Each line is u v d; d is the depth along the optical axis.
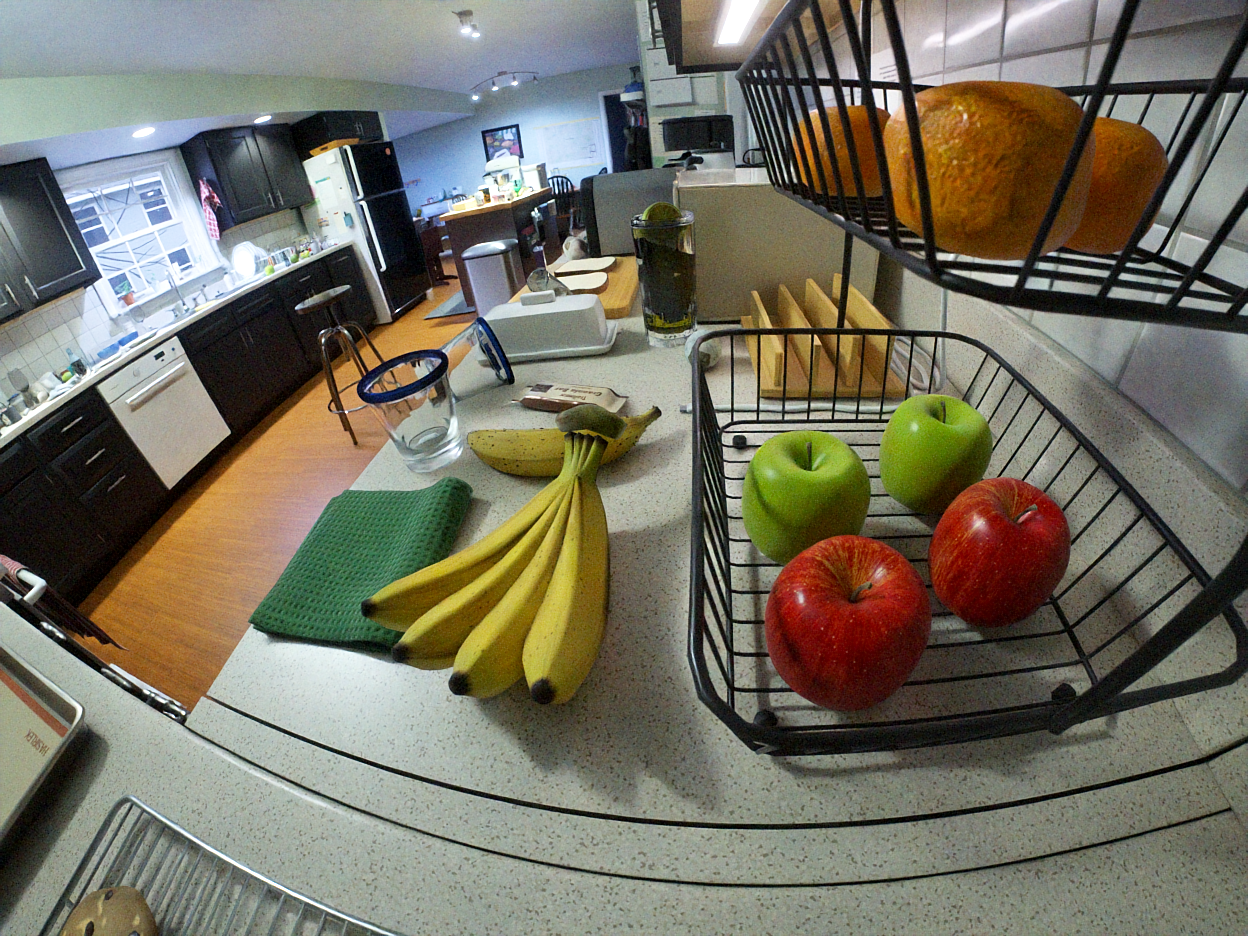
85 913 0.096
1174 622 0.059
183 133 1.976
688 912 0.134
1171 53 0.112
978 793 0.143
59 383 1.463
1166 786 0.111
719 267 0.540
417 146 5.895
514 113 5.507
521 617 0.213
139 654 1.243
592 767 0.190
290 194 3.021
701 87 2.439
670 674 0.225
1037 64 0.208
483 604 0.224
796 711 0.197
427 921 0.134
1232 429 0.125
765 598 0.254
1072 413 0.235
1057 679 0.171
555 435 0.353
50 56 0.904
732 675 0.205
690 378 0.475
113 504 1.661
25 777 0.154
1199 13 0.090
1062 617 0.183
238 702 0.222
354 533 0.330
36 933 0.093
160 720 0.207
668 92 2.455
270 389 2.791
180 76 1.656
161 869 0.135
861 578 0.175
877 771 0.165
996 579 0.170
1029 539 0.162
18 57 0.795
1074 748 0.142
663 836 0.161
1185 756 0.116
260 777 0.184
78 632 0.724
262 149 2.638
